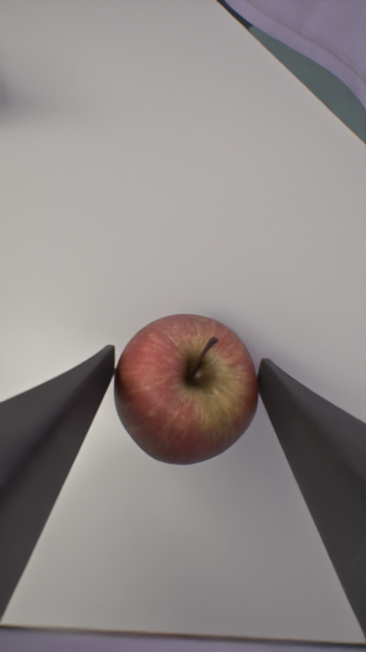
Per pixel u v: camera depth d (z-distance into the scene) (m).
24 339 0.139
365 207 0.164
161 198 0.157
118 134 0.163
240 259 0.154
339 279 0.155
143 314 0.145
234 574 0.126
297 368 0.145
